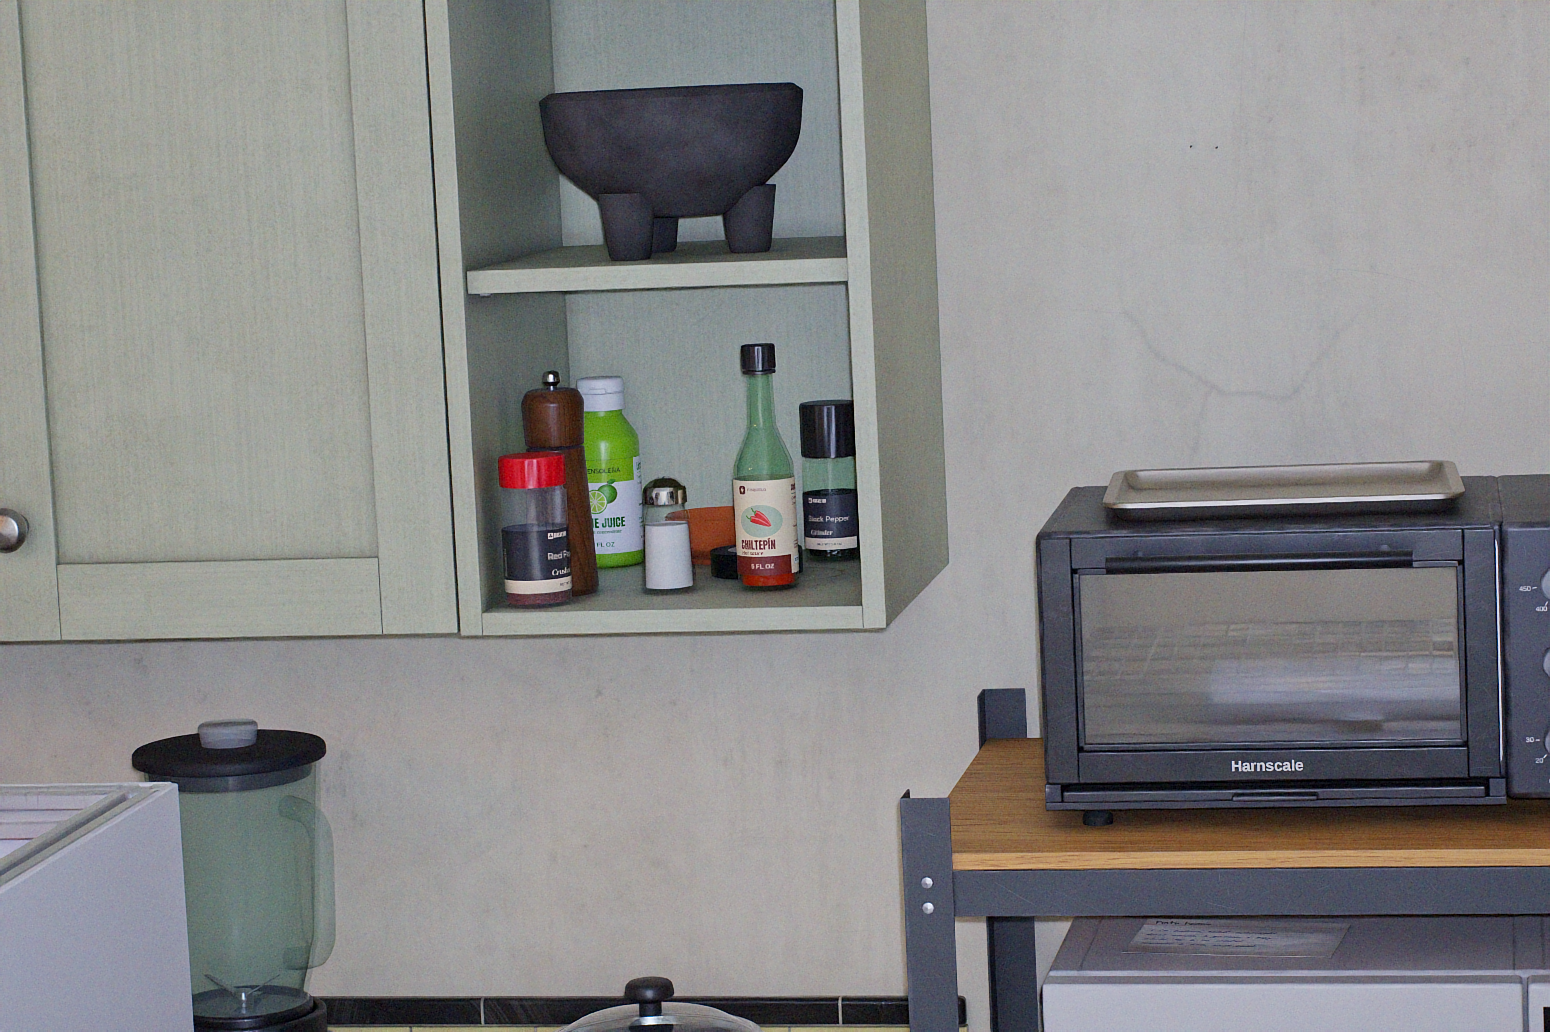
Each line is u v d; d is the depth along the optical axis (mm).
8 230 2947
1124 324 3148
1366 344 3116
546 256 3048
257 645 3313
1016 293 3161
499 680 3278
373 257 2900
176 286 2938
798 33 3143
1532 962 2782
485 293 2897
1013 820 2853
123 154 2932
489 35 2982
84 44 2926
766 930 3265
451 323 2895
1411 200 3096
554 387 2986
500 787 3290
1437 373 3109
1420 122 3087
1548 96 3067
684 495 2971
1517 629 2727
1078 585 2777
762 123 2908
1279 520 2787
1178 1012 2776
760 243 2964
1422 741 2752
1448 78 3079
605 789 3274
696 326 3188
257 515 2949
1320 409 3129
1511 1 3063
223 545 2957
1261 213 3118
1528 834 2723
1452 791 2750
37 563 2977
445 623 2926
